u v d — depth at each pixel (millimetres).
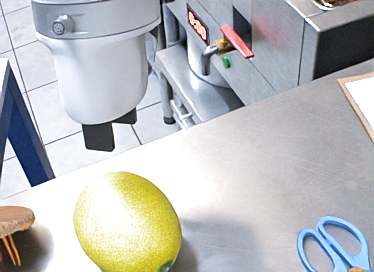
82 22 273
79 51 282
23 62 2018
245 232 419
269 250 407
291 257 401
